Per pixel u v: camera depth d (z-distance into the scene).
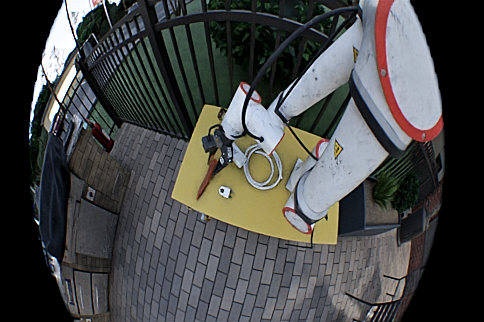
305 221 0.302
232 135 0.430
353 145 0.123
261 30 1.011
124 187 1.179
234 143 0.608
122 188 1.145
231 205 0.542
